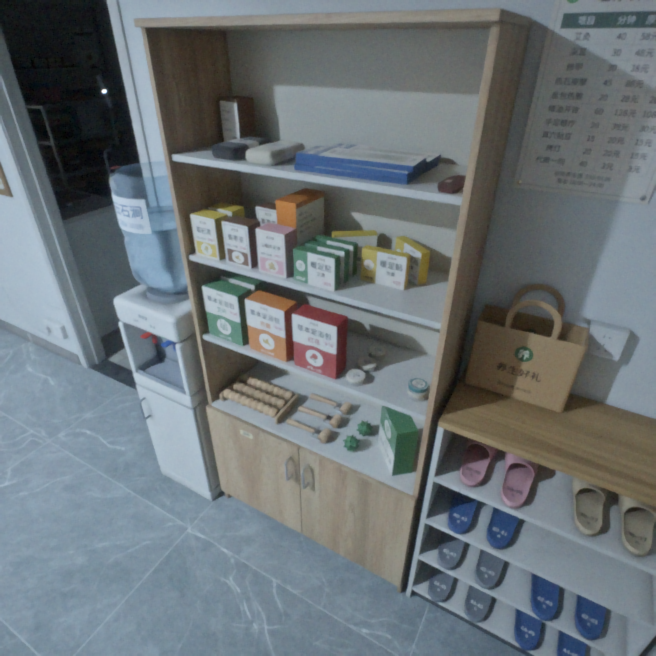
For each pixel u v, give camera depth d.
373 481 1.423
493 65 0.761
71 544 1.834
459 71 1.048
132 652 1.510
